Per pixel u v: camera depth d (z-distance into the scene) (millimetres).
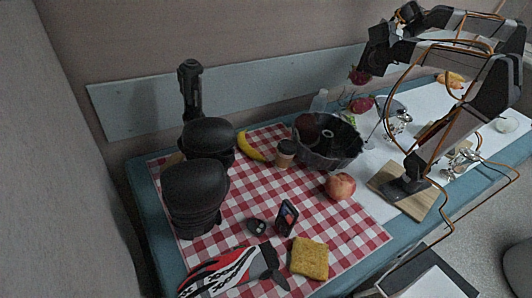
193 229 635
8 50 245
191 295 567
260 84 943
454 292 464
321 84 1136
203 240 671
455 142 690
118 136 787
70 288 200
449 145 704
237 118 1023
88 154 537
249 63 852
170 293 581
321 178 876
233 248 657
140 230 1212
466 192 921
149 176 791
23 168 188
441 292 461
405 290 457
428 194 872
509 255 1475
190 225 607
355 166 940
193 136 605
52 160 267
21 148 197
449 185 934
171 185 500
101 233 392
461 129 669
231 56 811
